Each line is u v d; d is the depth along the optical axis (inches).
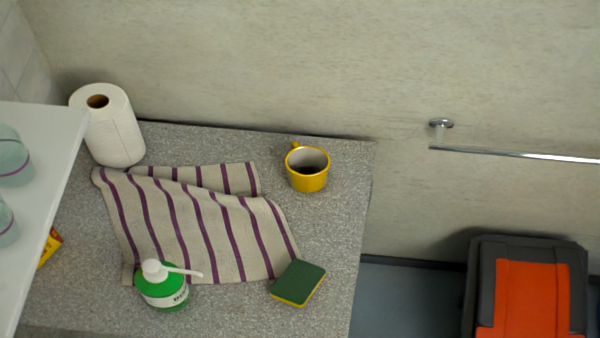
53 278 68.44
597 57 61.26
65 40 67.40
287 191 72.49
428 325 102.41
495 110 69.81
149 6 61.89
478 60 63.46
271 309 66.95
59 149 51.40
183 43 65.93
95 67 70.76
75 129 52.14
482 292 83.99
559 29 58.76
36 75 68.07
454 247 99.19
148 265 60.15
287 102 72.54
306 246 69.79
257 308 67.01
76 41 67.36
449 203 87.88
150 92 73.62
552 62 62.54
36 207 49.33
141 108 76.49
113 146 69.97
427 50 63.05
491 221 90.96
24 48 64.91
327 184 72.81
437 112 71.20
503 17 58.30
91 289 67.92
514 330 82.10
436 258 103.23
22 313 66.86
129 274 68.51
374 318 102.96
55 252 69.65
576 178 79.40
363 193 72.33
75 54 69.20
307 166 73.53
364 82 68.19
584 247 94.83
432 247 99.97
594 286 104.79
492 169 79.67
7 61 62.30
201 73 69.76
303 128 76.50
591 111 68.18
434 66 64.90
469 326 84.62
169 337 65.79
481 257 86.89
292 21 61.64
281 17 61.34
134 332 66.01
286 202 71.94
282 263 68.98
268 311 66.87
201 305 67.17
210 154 74.47
